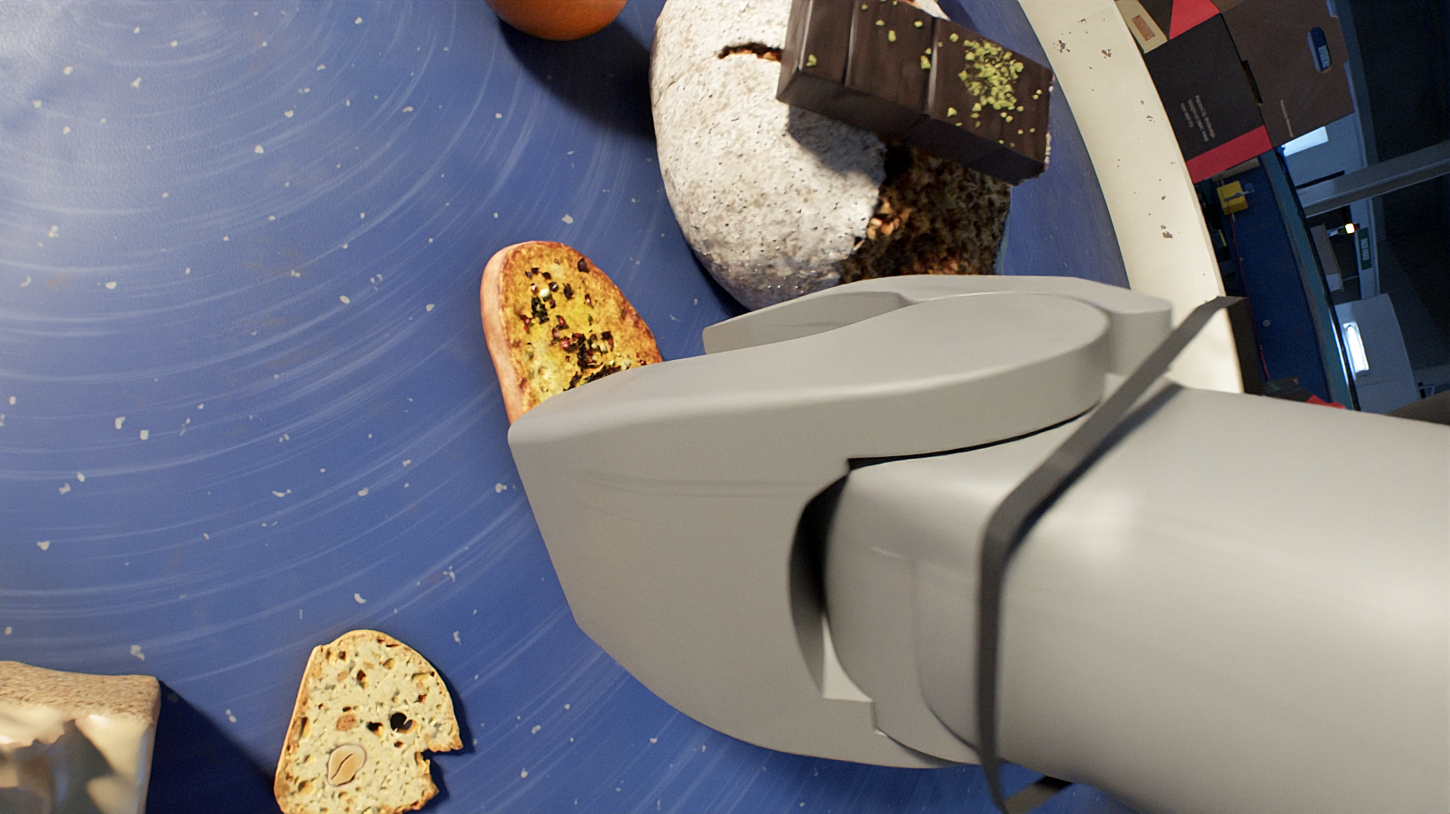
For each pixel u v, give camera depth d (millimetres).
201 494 137
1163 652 53
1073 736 63
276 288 160
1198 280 682
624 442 96
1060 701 63
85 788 83
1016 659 68
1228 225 2126
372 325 177
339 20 182
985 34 596
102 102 130
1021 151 191
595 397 111
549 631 192
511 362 188
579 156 237
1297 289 1802
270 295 158
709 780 215
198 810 116
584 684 195
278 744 134
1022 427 76
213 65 153
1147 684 54
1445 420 55
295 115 169
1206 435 62
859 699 98
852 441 80
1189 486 58
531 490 129
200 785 118
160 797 110
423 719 158
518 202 217
